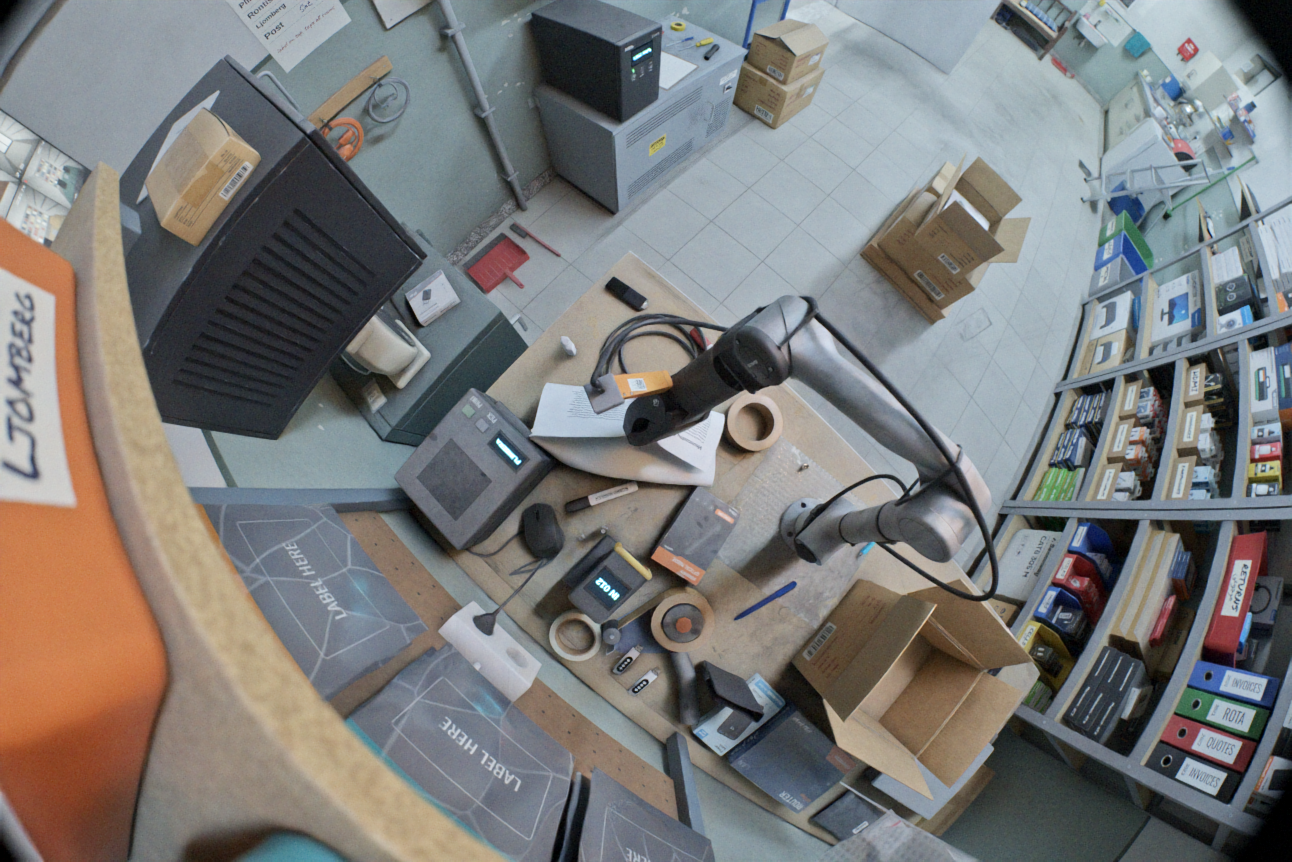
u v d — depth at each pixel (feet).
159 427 0.234
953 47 5.514
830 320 5.531
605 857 0.854
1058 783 2.127
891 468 5.266
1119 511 2.849
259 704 0.166
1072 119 6.378
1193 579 1.647
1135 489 2.972
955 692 1.867
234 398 1.362
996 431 5.290
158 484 0.202
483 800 0.811
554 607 2.428
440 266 3.200
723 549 2.453
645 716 2.331
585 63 3.330
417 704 0.966
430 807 0.200
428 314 3.034
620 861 0.867
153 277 0.859
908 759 1.699
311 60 1.958
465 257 5.738
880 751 1.617
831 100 6.088
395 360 2.629
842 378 1.060
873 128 6.003
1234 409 1.834
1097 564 3.029
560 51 3.348
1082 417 4.471
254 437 1.614
